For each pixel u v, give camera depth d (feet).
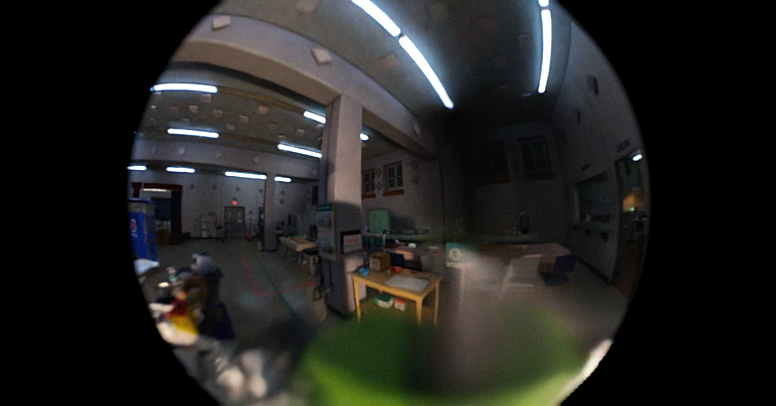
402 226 20.573
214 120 7.286
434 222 0.167
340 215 6.332
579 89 2.798
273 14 2.070
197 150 8.690
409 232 17.821
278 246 20.974
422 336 0.185
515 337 0.275
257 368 0.873
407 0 2.893
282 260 14.119
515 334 0.288
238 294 5.642
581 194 7.177
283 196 34.243
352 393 0.179
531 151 11.896
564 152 8.058
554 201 9.856
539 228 10.813
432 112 0.173
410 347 0.215
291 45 3.904
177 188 9.474
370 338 0.411
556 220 9.633
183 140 6.373
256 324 3.932
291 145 16.895
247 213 26.506
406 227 20.202
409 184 20.157
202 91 3.643
